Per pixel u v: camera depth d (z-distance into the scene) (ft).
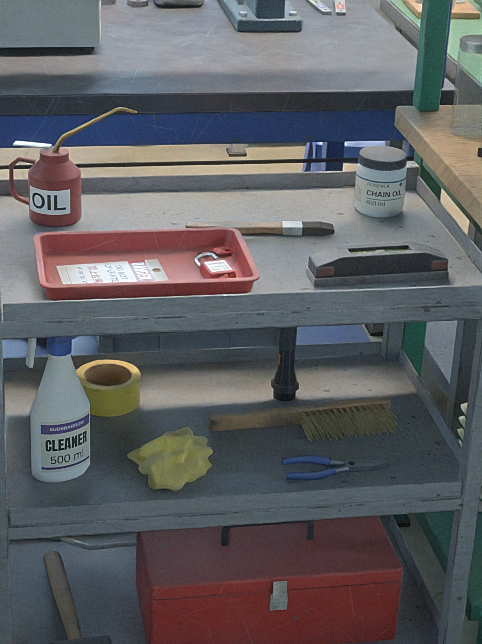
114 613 7.801
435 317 6.603
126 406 7.630
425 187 7.705
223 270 6.615
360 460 7.250
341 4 10.636
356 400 7.673
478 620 7.983
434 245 7.184
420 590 8.089
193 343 10.121
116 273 6.685
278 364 7.791
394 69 9.254
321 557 7.556
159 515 6.818
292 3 10.709
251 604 7.419
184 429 7.278
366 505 6.993
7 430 7.441
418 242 6.849
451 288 6.551
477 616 7.960
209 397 7.843
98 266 6.747
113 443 7.370
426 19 8.248
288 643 7.574
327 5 10.699
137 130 8.819
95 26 9.229
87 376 7.754
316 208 7.564
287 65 9.232
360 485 7.112
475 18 10.503
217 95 8.661
